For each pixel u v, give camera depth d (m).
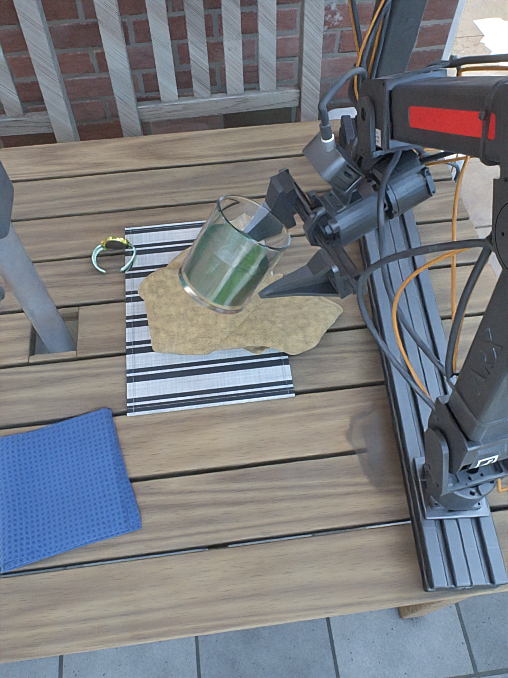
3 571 0.628
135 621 0.610
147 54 1.549
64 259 0.876
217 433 0.721
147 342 0.786
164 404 0.738
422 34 1.601
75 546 0.649
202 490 0.683
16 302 0.827
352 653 1.238
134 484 0.687
